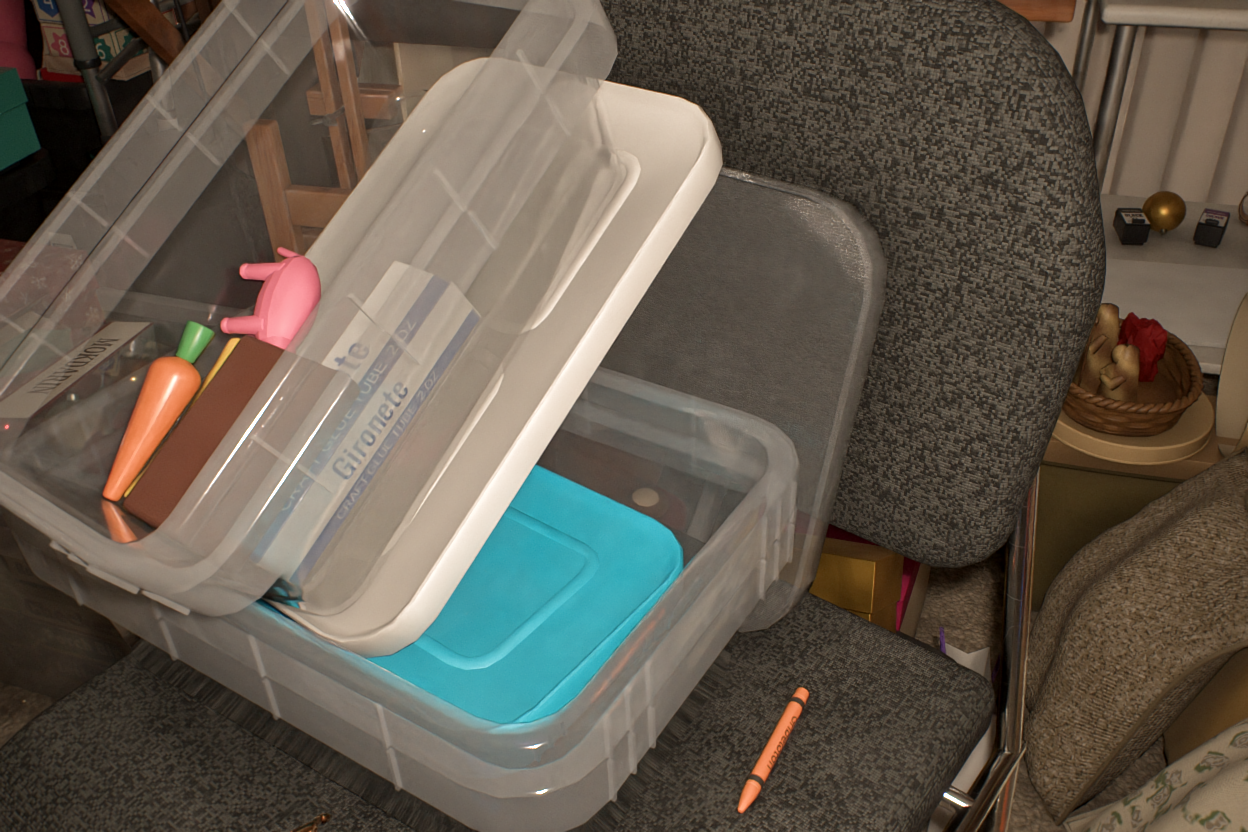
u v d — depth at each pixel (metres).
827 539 1.002
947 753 0.628
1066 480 1.241
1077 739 1.083
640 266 0.601
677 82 0.665
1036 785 1.109
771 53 0.621
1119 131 1.843
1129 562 1.096
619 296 0.594
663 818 0.595
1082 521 1.242
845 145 0.610
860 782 0.609
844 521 0.701
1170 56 1.756
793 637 0.699
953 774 0.639
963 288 0.596
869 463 0.670
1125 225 1.595
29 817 0.623
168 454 0.542
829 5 0.593
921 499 0.658
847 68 0.596
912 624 1.239
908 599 1.075
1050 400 0.599
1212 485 1.129
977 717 0.652
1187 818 0.894
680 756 0.629
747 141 0.647
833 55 0.599
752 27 0.624
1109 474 1.238
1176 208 1.606
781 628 0.706
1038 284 0.572
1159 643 1.034
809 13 0.601
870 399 0.654
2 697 1.281
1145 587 1.068
